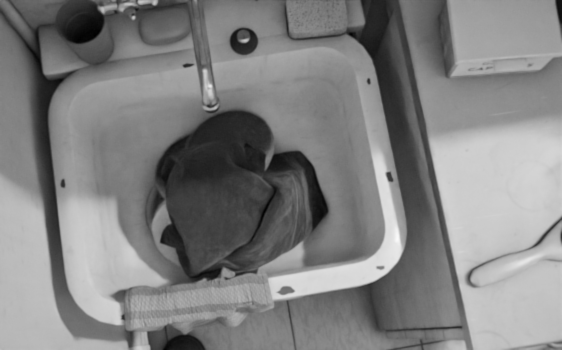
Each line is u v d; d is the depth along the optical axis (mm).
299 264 1276
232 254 1229
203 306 1104
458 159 1073
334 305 1902
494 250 1048
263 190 1211
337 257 1277
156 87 1228
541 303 1034
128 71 1182
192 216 1174
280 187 1213
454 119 1085
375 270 1122
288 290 1116
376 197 1161
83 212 1154
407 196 1295
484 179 1068
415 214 1256
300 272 1123
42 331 1063
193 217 1174
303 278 1120
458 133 1081
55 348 1114
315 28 1165
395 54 1212
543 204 1061
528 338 1025
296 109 1344
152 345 1883
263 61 1204
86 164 1211
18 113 1121
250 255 1222
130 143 1334
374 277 1120
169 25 1166
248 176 1195
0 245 945
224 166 1184
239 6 1204
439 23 1107
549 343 1139
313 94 1331
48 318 1103
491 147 1077
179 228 1172
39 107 1251
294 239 1260
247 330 1890
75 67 1184
